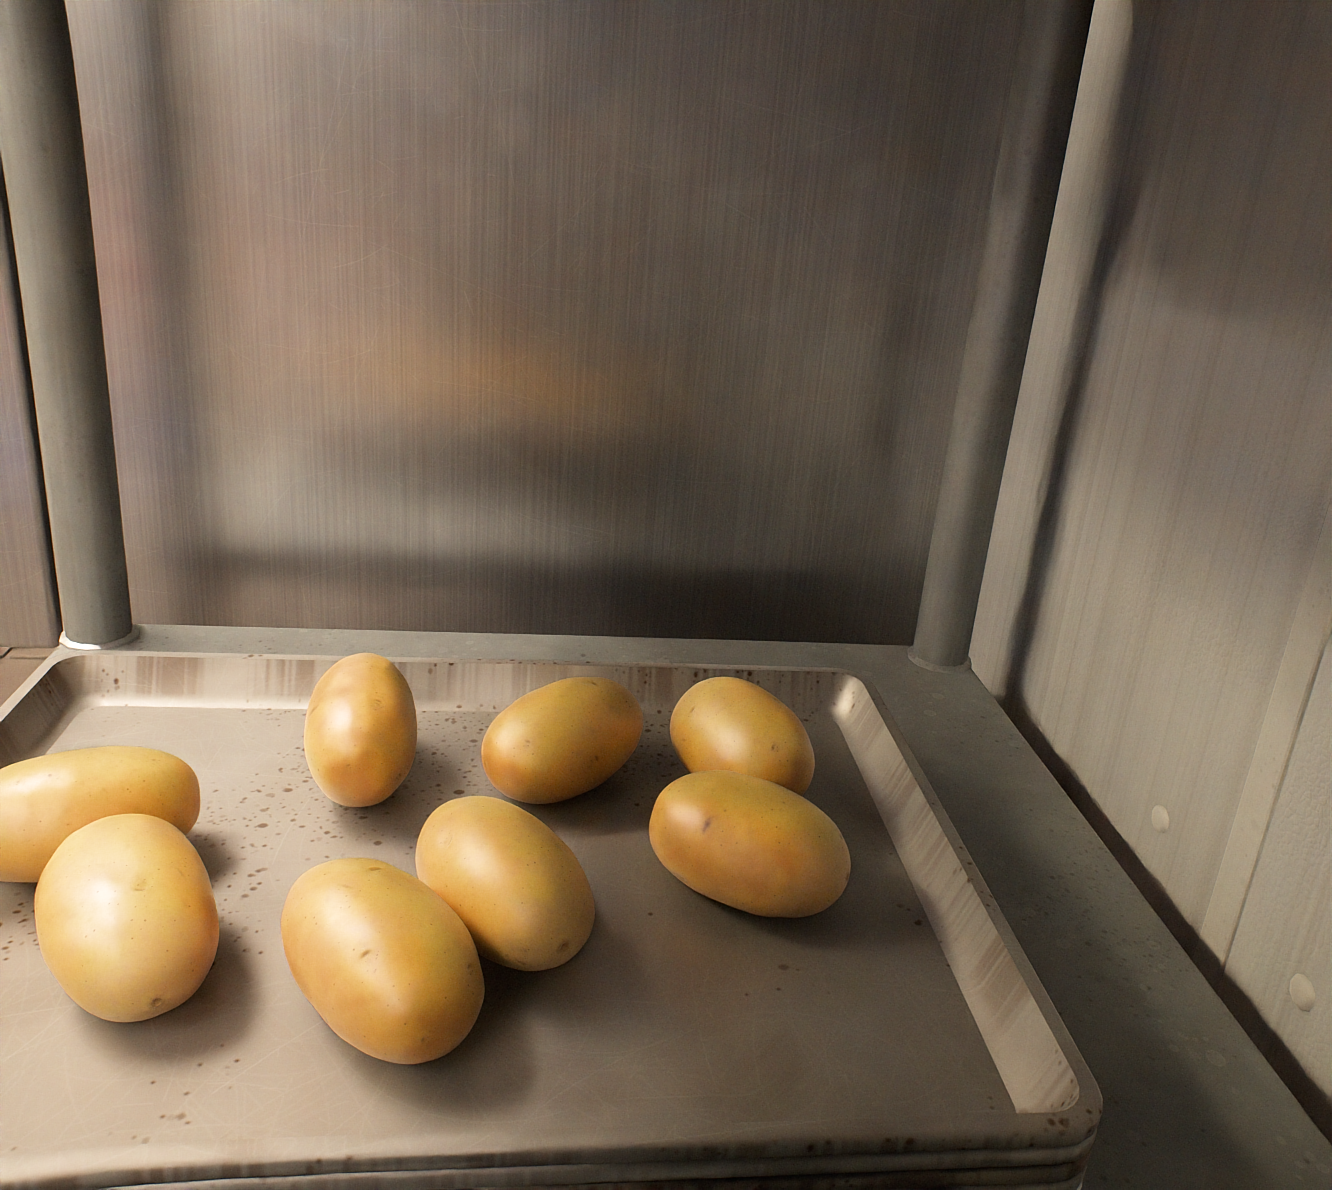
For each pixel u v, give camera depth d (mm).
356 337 812
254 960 433
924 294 851
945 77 796
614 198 798
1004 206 718
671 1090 393
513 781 520
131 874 398
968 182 824
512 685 633
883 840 544
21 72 619
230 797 531
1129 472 709
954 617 813
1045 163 703
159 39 729
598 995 432
